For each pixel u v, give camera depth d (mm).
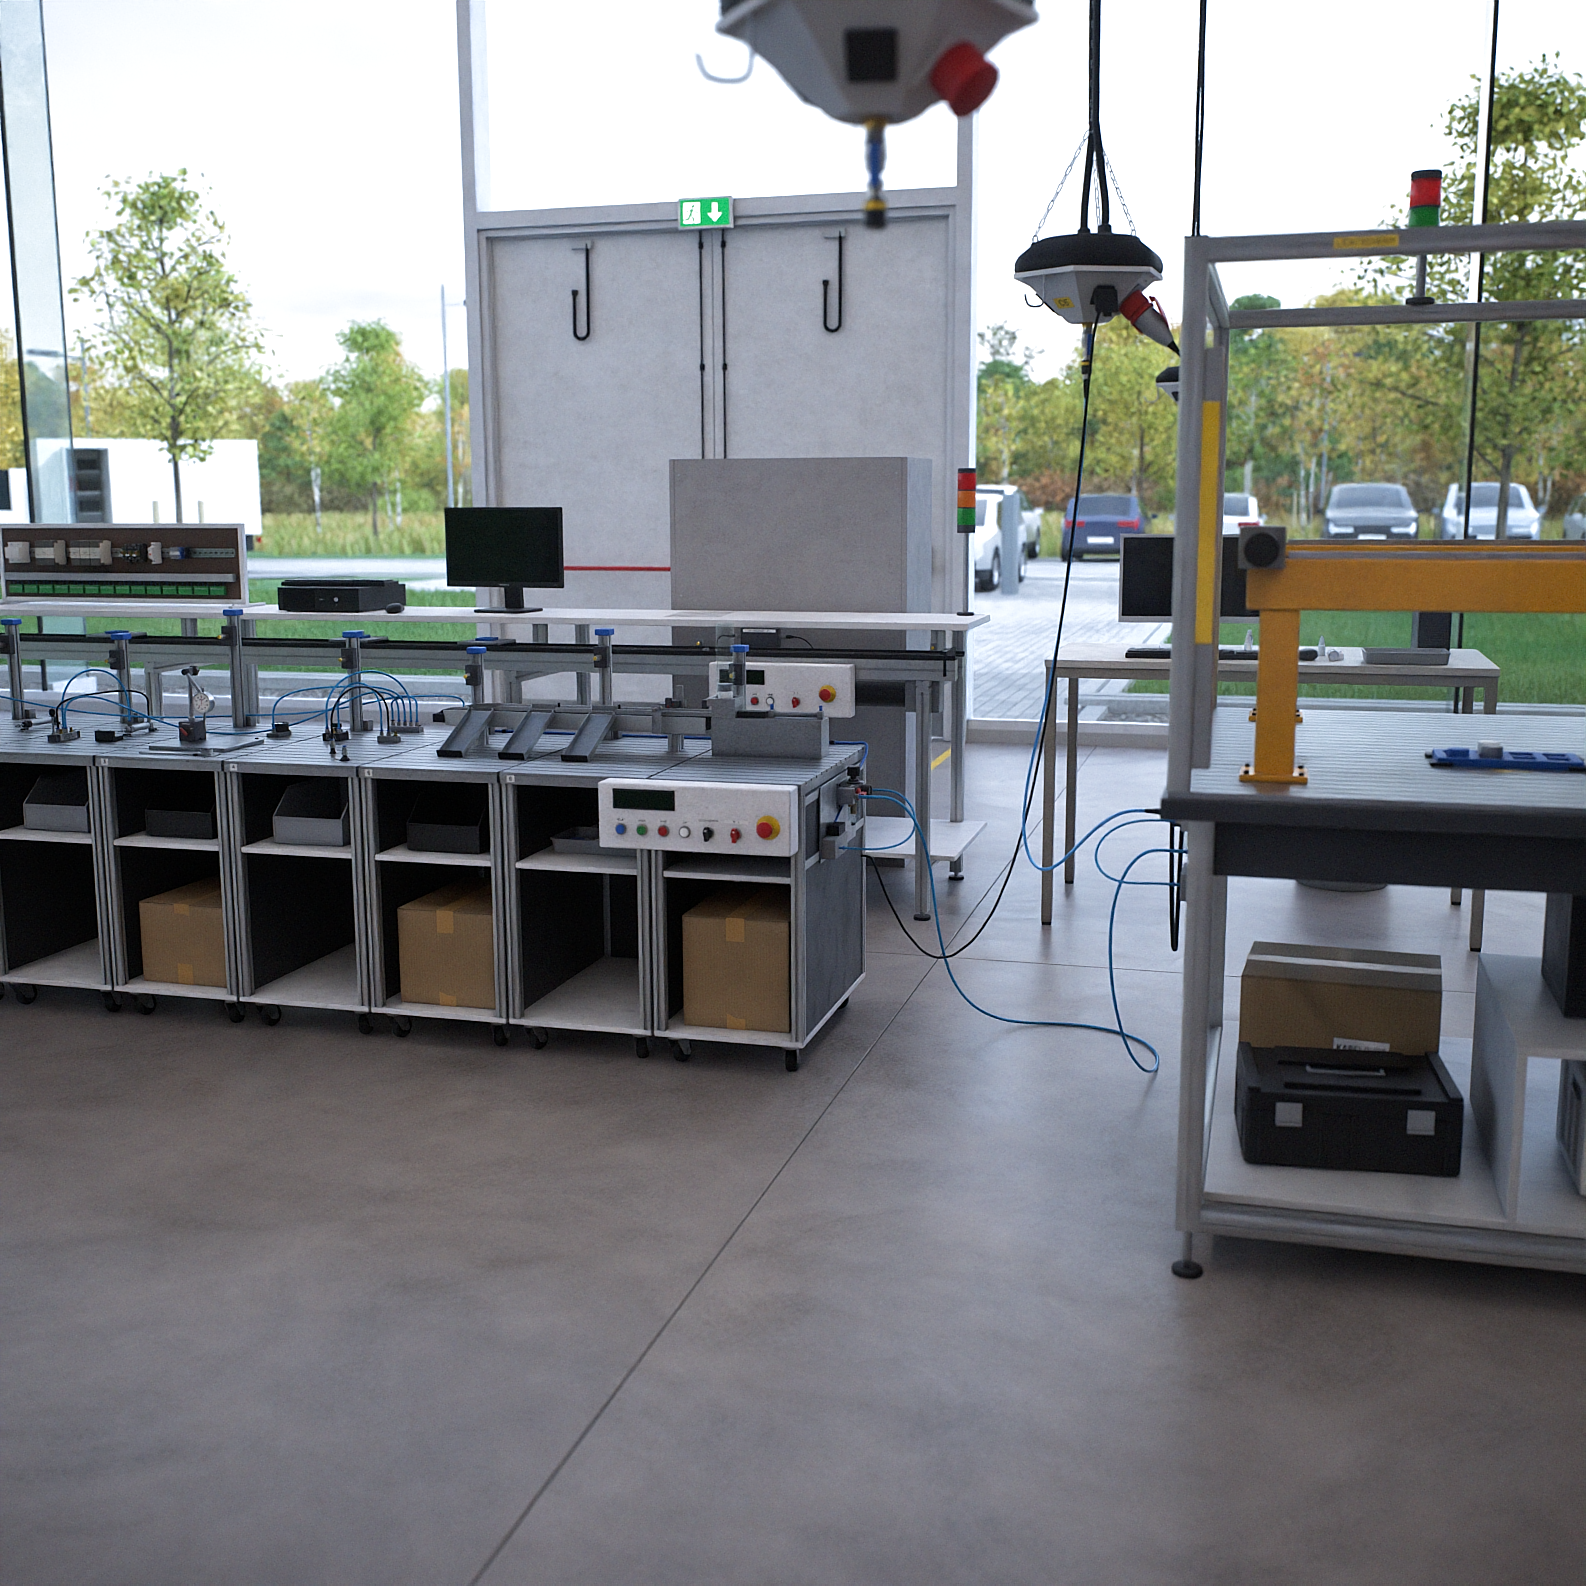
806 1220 3492
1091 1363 2912
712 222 10130
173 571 7154
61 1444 2679
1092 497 37243
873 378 10152
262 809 4798
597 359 10595
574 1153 3856
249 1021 4843
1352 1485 2549
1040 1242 3384
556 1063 4469
